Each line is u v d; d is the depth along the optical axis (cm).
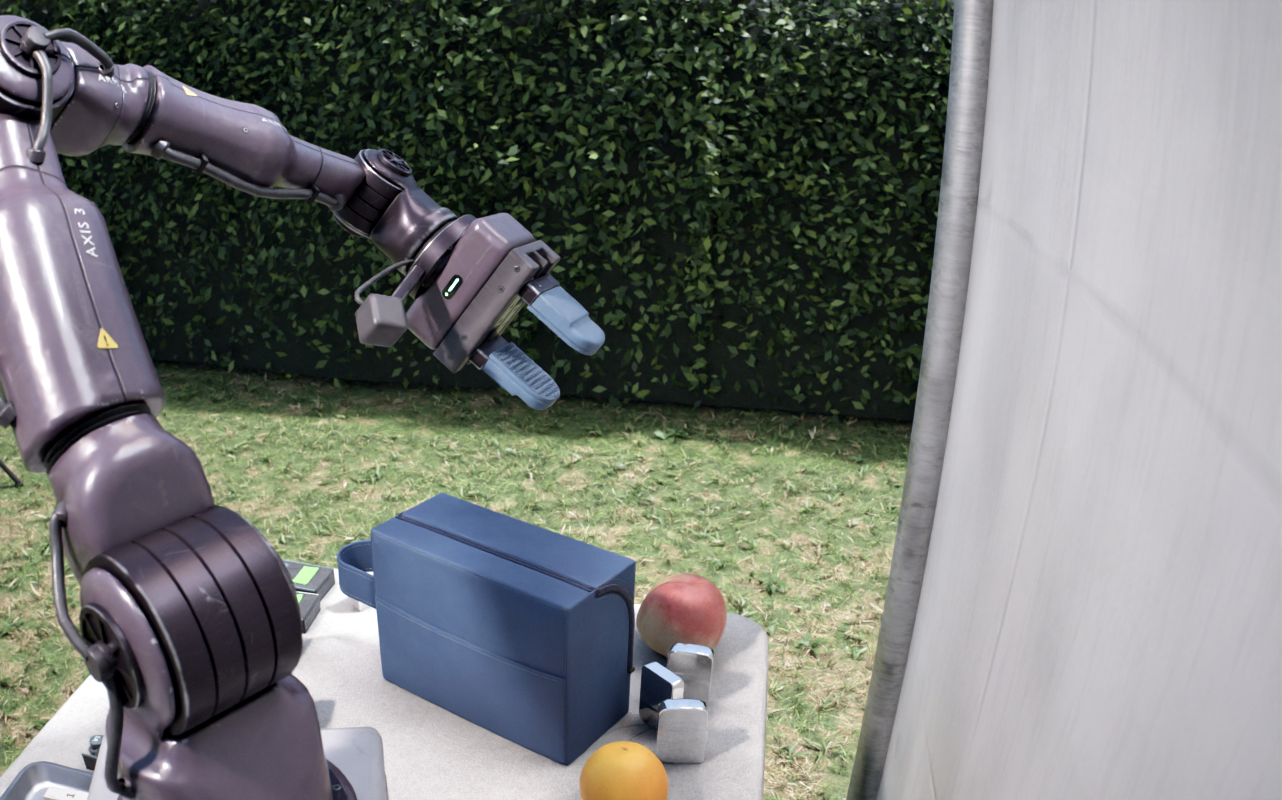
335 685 90.6
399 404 349.4
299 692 47.2
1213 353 40.9
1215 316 40.9
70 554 41.7
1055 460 63.6
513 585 79.8
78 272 43.8
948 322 97.4
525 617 79.3
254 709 44.3
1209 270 41.7
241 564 41.8
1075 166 62.5
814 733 202.3
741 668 96.5
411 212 71.1
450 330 72.1
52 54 47.7
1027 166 73.8
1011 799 63.1
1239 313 38.4
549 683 80.0
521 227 73.3
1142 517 48.0
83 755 74.8
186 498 43.3
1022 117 75.4
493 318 71.0
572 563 83.1
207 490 44.4
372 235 72.7
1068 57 63.7
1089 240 59.1
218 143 60.2
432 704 89.2
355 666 93.6
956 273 95.6
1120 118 53.4
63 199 45.2
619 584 82.6
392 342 65.7
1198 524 41.0
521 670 80.9
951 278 95.9
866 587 256.0
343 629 99.1
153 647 38.1
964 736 79.4
